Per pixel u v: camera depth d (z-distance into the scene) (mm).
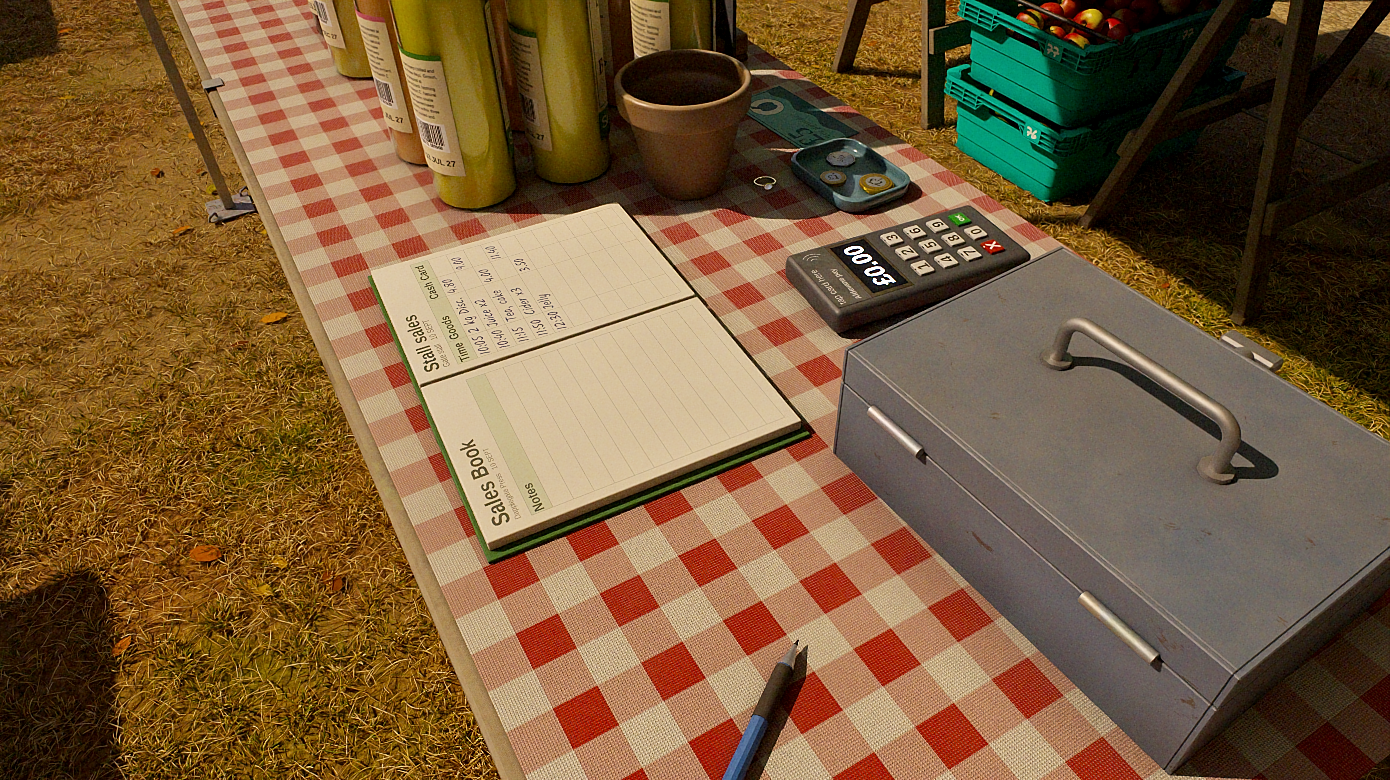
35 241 2158
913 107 2563
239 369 1825
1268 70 2684
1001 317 548
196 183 2345
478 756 1229
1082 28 1996
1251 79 2645
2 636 1395
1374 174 1829
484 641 497
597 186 831
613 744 454
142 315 1943
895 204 800
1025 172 2196
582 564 532
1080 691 469
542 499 554
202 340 1872
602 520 555
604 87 799
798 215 791
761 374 630
